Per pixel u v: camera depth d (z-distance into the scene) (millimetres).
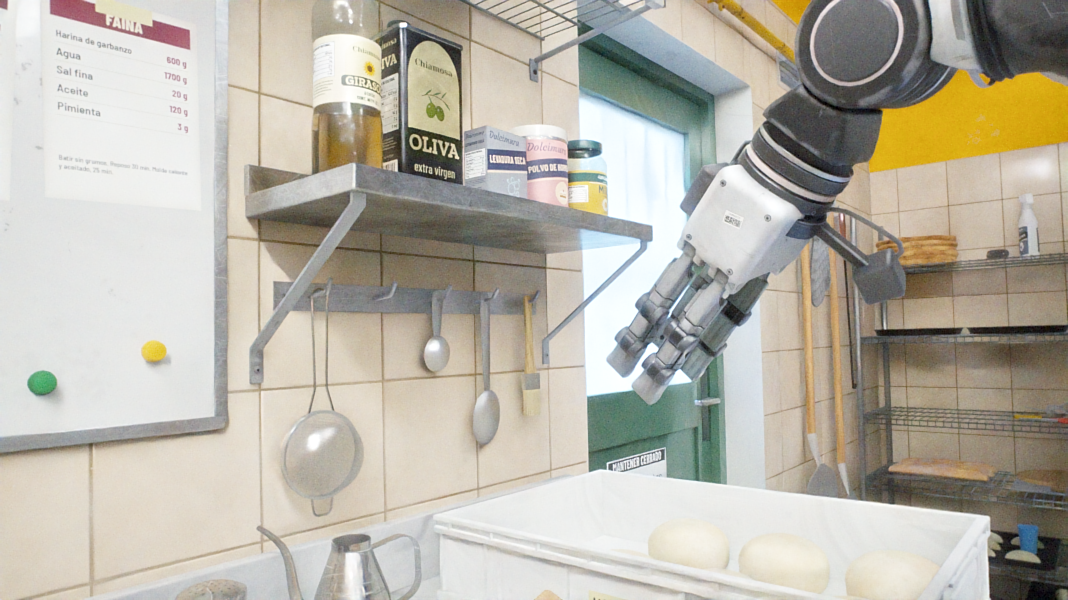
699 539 981
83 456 743
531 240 1165
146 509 788
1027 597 2548
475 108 1234
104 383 755
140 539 782
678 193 2153
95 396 747
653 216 2031
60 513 723
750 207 410
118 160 776
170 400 808
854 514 964
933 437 3014
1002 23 301
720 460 2182
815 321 2547
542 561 838
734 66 2100
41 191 718
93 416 745
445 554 947
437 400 1135
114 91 775
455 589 934
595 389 1770
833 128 378
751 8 2226
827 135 381
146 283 793
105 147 766
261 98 923
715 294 446
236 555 866
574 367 1423
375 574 825
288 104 952
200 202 845
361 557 819
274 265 926
